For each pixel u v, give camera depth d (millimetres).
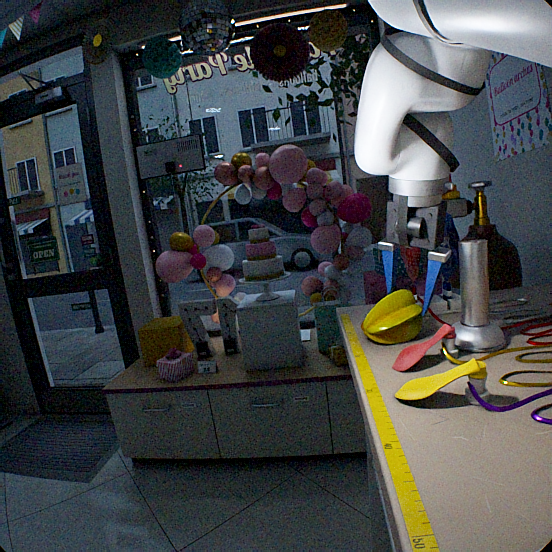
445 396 344
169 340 1679
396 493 230
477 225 900
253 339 1469
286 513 1212
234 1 1623
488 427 281
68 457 1678
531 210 877
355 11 1654
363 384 397
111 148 1827
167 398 1461
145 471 1541
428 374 397
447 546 178
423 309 496
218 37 1315
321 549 1034
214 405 1440
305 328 1974
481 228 880
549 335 436
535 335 445
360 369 436
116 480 1487
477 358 415
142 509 1295
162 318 1864
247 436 1449
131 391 1461
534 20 71
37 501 1342
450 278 942
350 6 1659
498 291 690
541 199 825
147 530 1182
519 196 926
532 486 205
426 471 245
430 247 441
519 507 191
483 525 186
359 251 1657
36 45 1771
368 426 330
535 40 77
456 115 1249
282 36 1513
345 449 1408
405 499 222
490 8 86
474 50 270
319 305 1641
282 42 1512
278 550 1052
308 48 1523
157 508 1297
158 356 1696
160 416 1482
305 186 1705
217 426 1457
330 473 1397
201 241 1686
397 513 212
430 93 308
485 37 100
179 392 1449
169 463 1589
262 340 1466
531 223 885
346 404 1372
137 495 1380
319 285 1753
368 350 495
